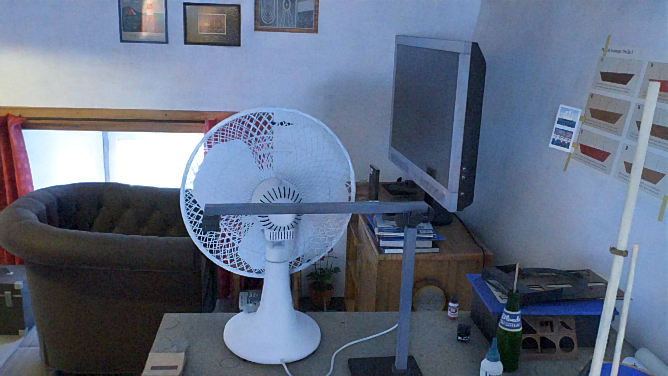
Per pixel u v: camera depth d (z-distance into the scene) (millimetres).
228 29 3242
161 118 3319
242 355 1481
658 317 1585
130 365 2638
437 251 2352
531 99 2528
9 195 3250
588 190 2002
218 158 1478
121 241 2417
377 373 1416
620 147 1863
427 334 1644
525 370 1488
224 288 3525
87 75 3248
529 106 2536
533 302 1536
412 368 1442
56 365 2648
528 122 2522
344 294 3512
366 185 3296
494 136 2856
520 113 2613
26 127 3266
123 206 3096
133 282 2516
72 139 3580
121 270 2504
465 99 2258
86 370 2626
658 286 1603
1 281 3065
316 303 3519
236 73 3316
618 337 809
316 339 1546
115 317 2557
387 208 1307
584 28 2190
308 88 3372
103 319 2556
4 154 3186
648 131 614
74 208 3009
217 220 1239
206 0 3208
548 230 2220
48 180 3494
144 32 3208
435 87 2518
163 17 3197
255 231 1509
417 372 1426
